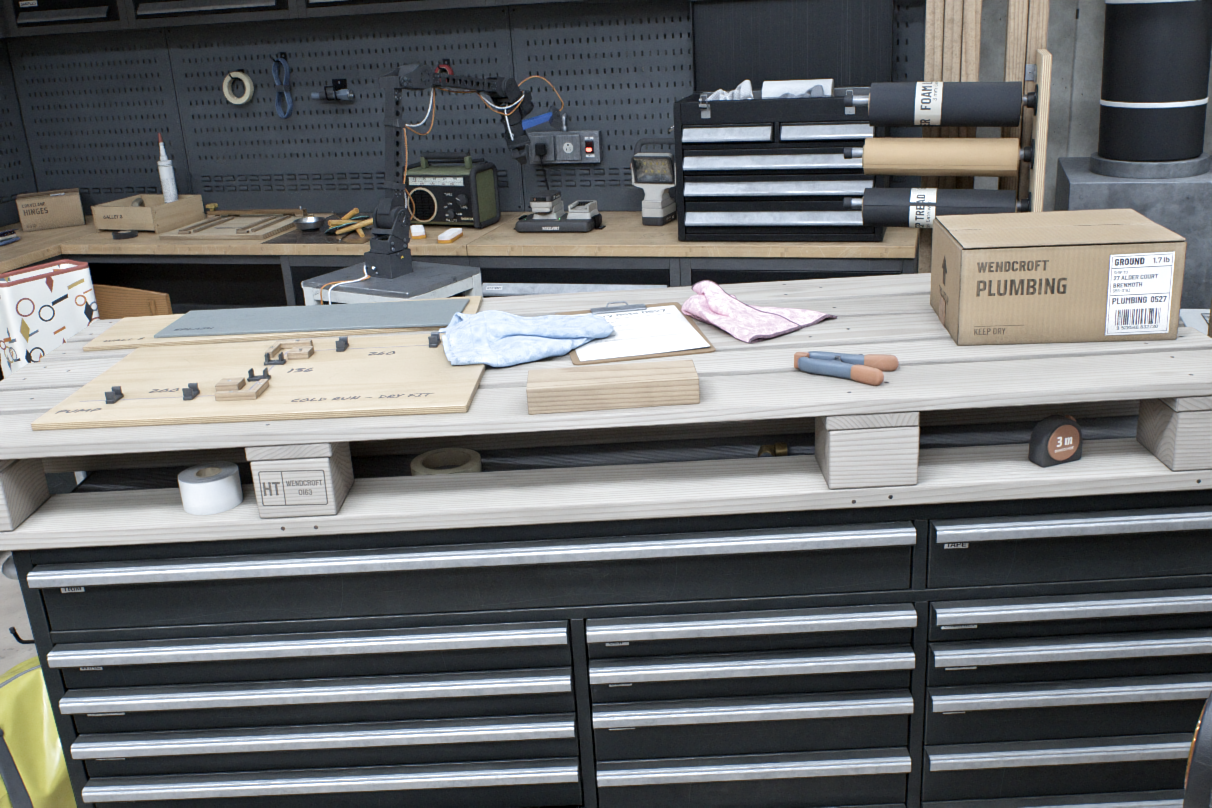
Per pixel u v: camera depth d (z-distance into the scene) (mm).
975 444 1860
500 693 1757
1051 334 1790
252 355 1951
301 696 1761
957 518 1694
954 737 1818
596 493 1693
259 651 1736
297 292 3844
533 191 4045
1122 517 1665
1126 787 1848
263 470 1649
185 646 1744
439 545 1712
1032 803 1845
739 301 2029
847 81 3455
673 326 1994
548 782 1811
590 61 3836
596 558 1681
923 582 1726
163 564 1706
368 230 3920
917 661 1771
